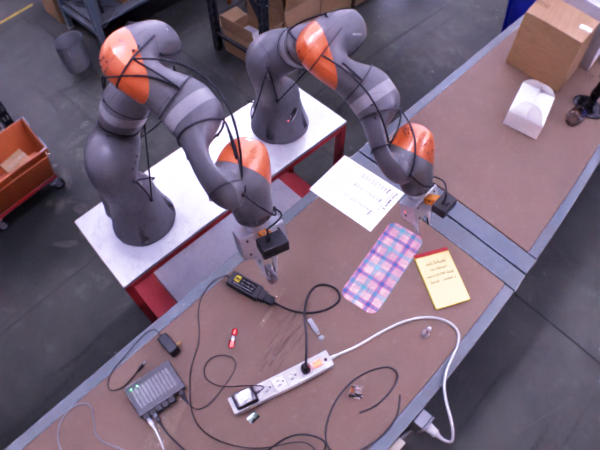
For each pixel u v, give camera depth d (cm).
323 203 166.5
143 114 118.9
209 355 137.6
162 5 392.8
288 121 179.5
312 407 129.1
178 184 176.1
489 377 217.5
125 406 129.0
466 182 171.0
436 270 150.8
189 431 125.5
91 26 338.8
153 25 103.1
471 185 170.2
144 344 139.6
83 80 339.9
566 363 218.9
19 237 264.4
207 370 135.2
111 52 96.8
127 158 132.0
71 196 280.1
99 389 131.6
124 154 131.1
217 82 332.7
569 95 198.5
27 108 325.9
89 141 131.4
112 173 129.8
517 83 201.8
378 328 141.5
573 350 222.4
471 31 367.7
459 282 148.3
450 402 211.8
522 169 174.3
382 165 125.6
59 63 353.7
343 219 162.8
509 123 185.4
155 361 136.5
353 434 124.7
